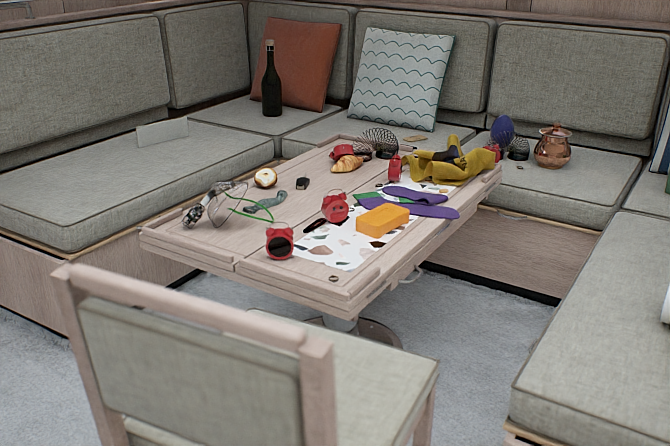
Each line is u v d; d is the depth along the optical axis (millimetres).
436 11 2808
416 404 1164
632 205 2043
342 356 1277
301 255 1550
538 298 2349
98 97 2531
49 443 1713
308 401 787
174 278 2339
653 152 2564
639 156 2596
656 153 2287
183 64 2880
